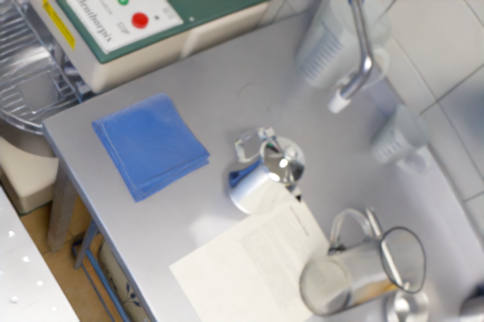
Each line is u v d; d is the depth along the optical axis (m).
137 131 0.947
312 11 1.028
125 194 0.933
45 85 1.574
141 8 1.092
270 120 0.972
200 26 1.108
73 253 1.813
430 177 0.929
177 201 0.932
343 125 0.975
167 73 0.989
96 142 0.954
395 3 0.823
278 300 0.894
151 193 0.923
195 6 1.099
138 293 0.916
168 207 0.929
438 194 0.925
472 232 0.868
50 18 1.211
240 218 0.927
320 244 0.917
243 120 0.970
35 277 0.962
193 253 0.911
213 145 0.957
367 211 0.872
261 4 1.129
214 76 0.990
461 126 0.813
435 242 0.923
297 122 0.973
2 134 1.451
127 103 0.973
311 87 0.992
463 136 0.819
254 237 0.919
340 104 0.680
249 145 0.959
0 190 0.997
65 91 1.570
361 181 0.948
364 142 0.968
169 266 0.905
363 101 0.990
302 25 1.029
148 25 1.082
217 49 1.005
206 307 0.891
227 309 0.890
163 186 0.925
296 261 0.910
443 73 0.798
